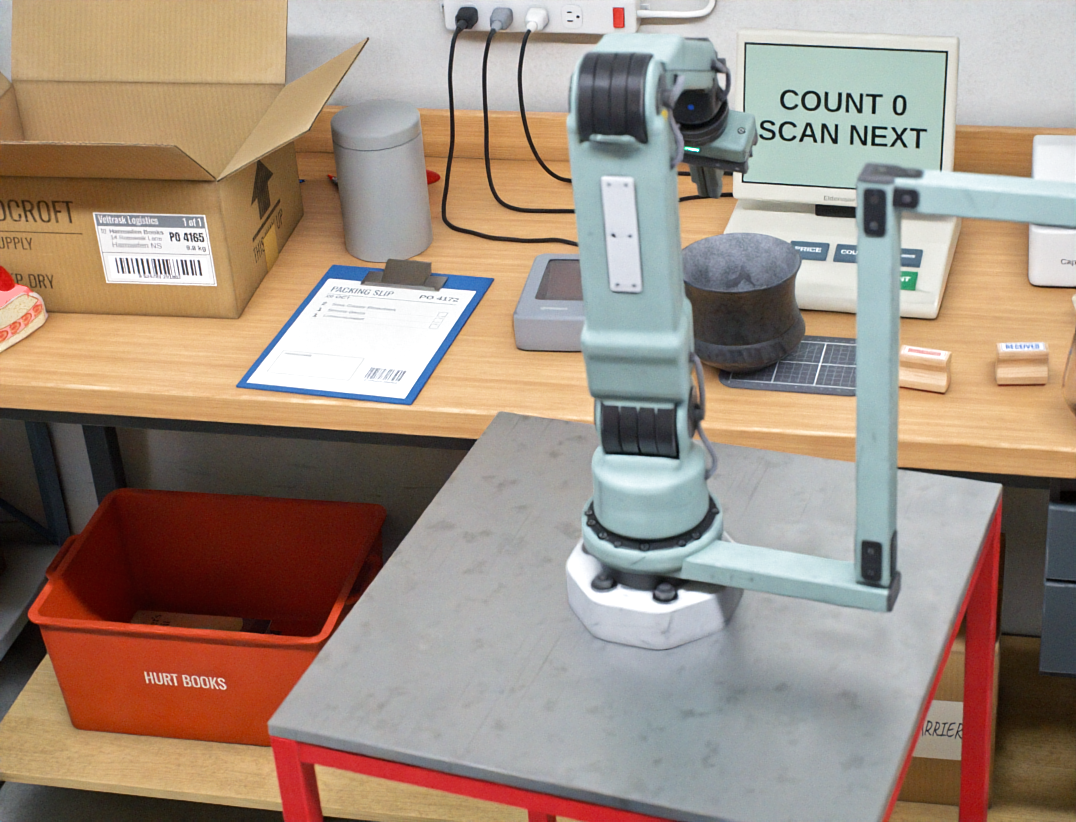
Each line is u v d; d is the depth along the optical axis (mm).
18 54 3037
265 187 2897
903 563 2210
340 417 2633
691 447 2102
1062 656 2608
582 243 1931
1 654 3550
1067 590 2558
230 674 3167
